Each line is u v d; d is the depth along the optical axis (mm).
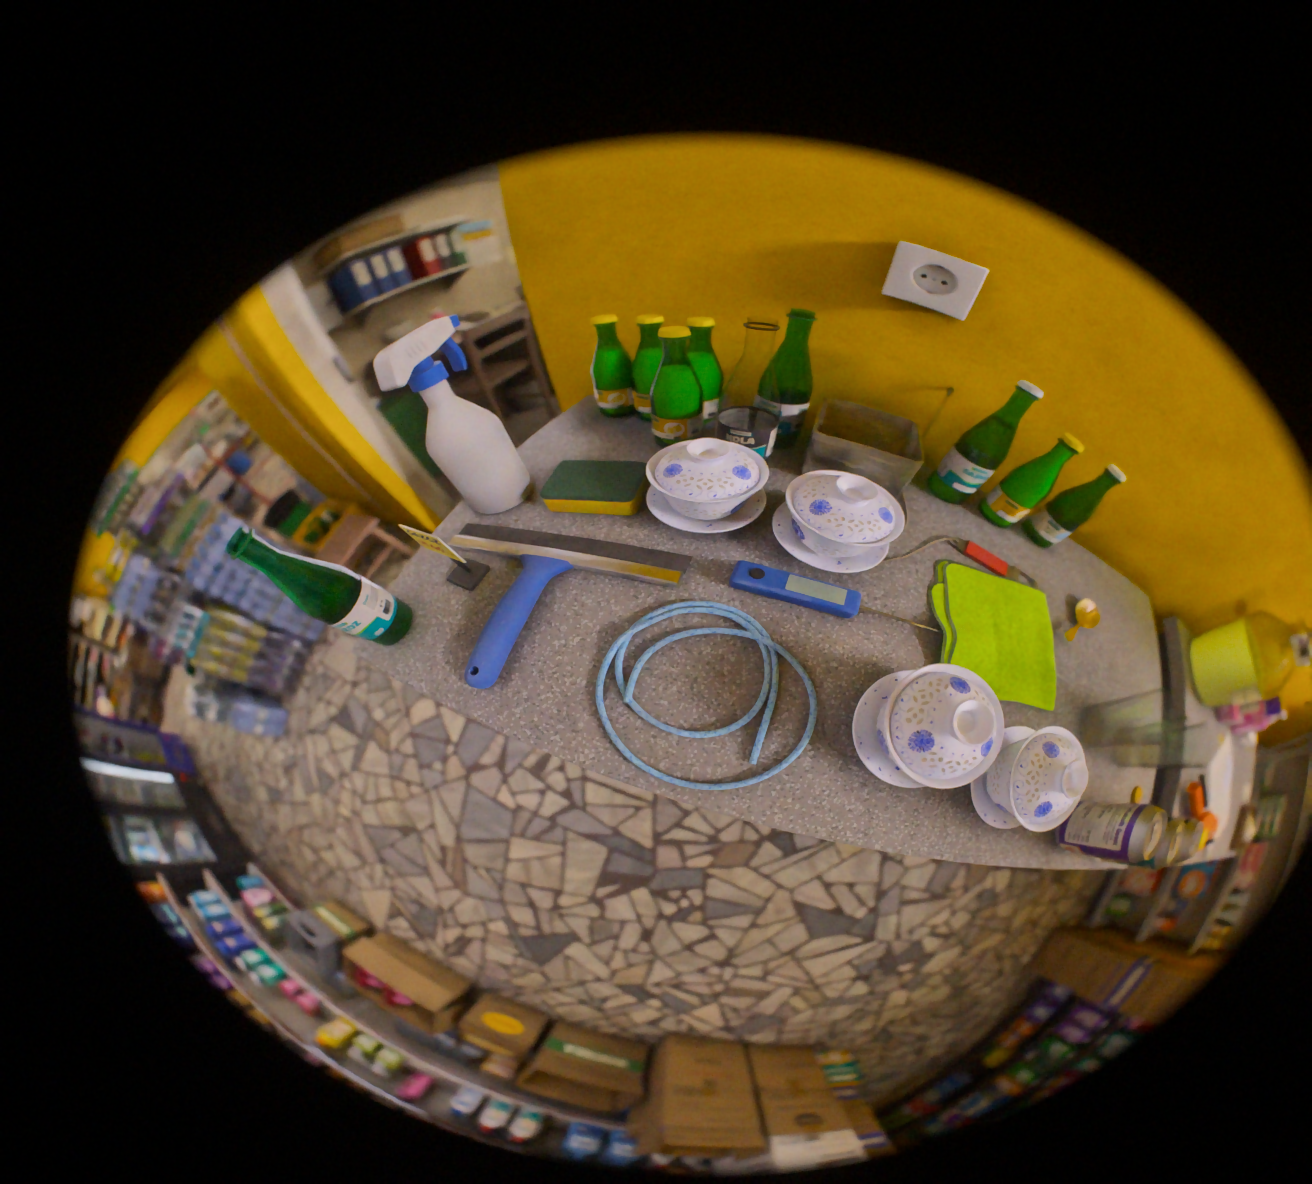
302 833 832
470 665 258
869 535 256
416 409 1036
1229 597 211
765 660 283
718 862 951
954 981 729
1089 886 832
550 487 307
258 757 914
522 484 320
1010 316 129
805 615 303
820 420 356
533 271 183
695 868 943
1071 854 226
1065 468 281
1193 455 116
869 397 327
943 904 881
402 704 1067
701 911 892
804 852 965
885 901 898
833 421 353
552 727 267
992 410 265
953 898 887
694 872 938
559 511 331
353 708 1047
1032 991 589
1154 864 127
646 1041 645
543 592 304
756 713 271
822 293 195
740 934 863
